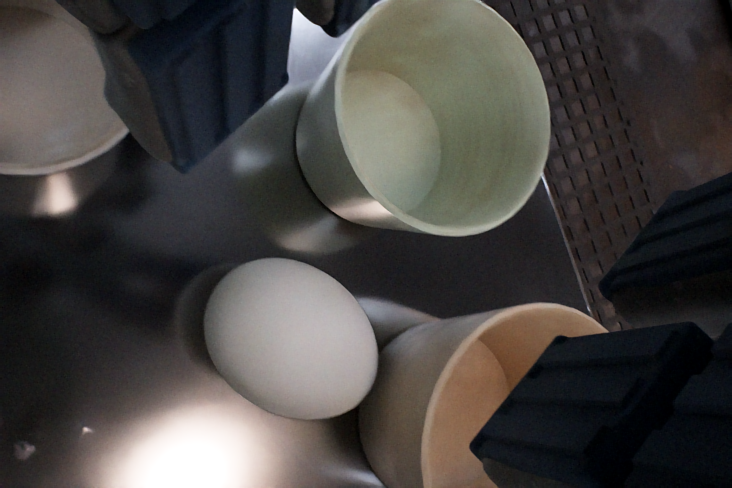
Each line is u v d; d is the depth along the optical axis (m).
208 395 0.210
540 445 0.068
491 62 0.213
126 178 0.204
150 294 0.205
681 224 0.084
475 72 0.220
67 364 0.194
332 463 0.226
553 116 1.357
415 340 0.215
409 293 0.241
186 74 0.063
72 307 0.196
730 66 1.590
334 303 0.187
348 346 0.186
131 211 0.204
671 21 1.518
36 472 0.189
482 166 0.225
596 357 0.073
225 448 0.211
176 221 0.209
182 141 0.077
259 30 0.071
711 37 1.569
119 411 0.199
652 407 0.062
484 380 0.248
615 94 1.429
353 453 0.229
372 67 0.234
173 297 0.208
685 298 0.078
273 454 0.218
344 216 0.225
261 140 0.222
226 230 0.215
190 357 0.209
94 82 0.198
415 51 0.223
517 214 0.263
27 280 0.191
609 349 0.072
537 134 0.207
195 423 0.208
